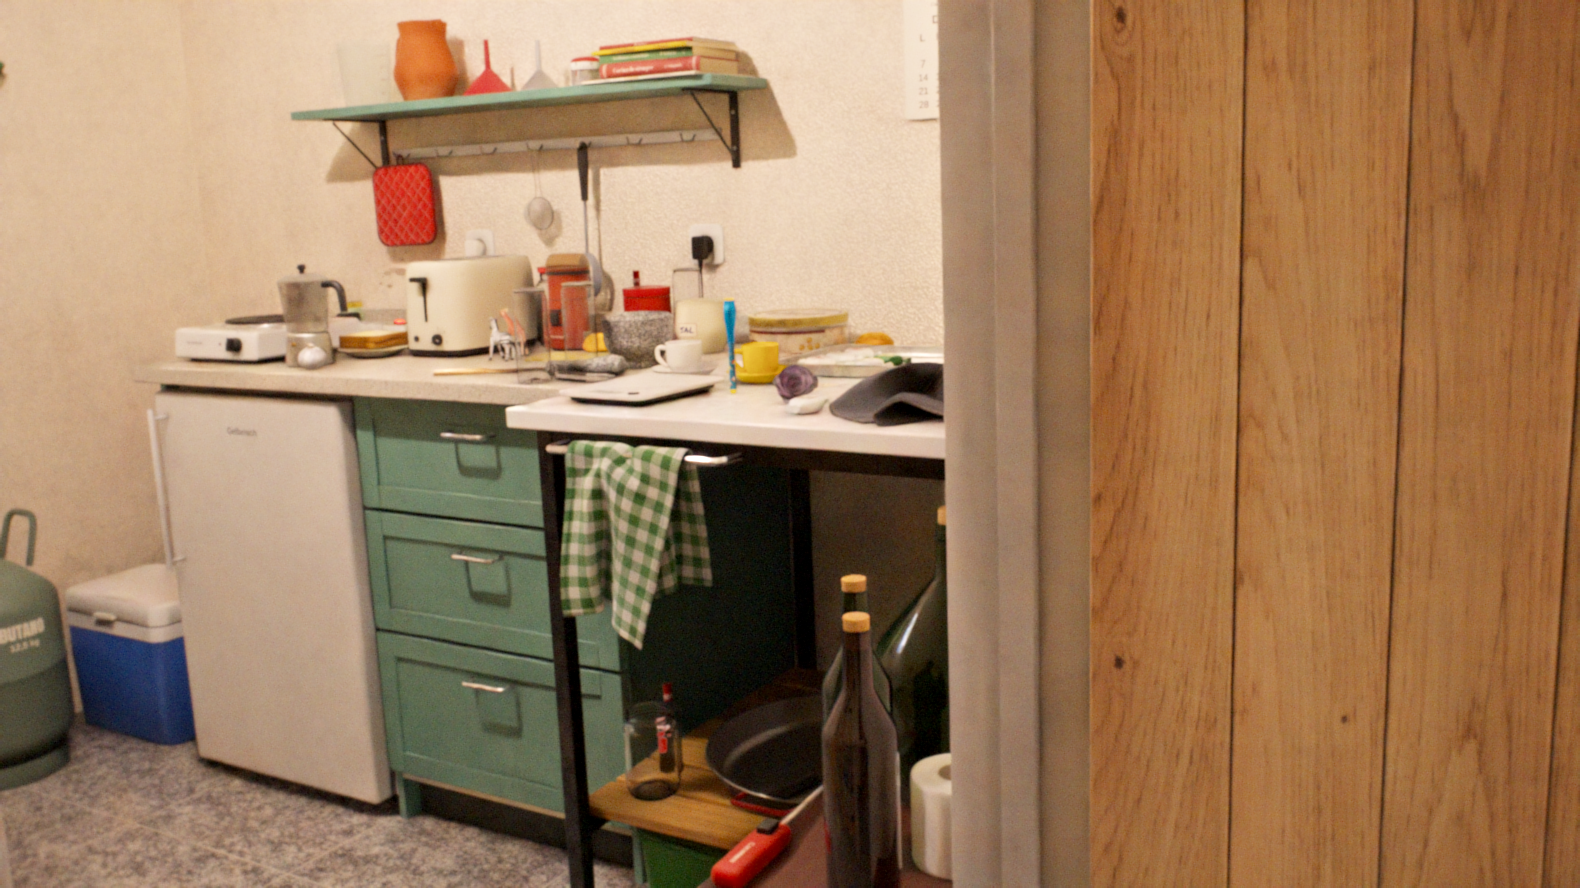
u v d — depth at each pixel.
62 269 3.254
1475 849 0.886
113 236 3.362
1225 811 0.947
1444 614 0.868
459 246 3.134
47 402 3.241
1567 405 0.819
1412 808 0.897
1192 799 0.955
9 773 2.903
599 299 2.956
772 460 1.843
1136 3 0.874
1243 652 0.922
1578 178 0.795
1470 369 0.836
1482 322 0.829
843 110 2.583
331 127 3.275
